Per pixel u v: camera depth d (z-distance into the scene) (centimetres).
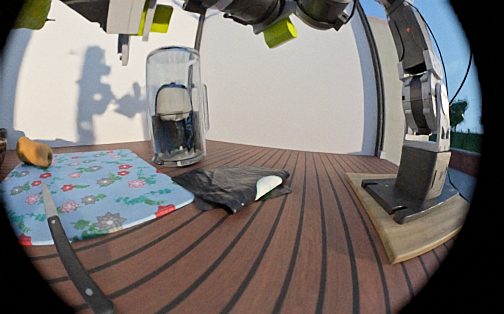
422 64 6.9
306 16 12.1
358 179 19.5
